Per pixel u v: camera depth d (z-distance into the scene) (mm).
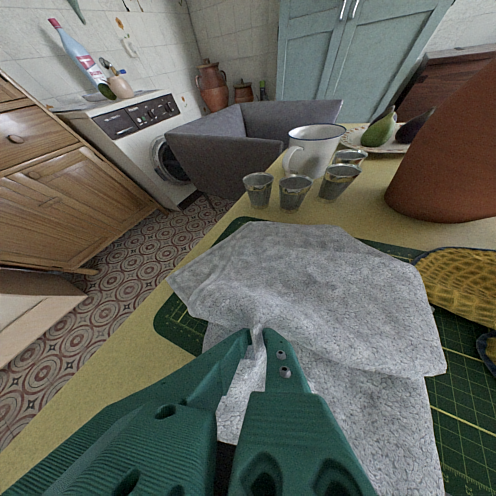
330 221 200
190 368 56
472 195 124
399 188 172
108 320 841
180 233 1205
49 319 807
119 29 928
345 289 108
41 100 808
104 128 689
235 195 875
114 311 869
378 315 95
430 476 63
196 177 904
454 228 171
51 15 734
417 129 261
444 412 91
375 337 84
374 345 79
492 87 92
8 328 687
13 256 699
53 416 113
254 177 201
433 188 139
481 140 99
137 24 982
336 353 75
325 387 87
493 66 96
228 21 1150
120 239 1247
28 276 857
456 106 108
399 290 100
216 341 112
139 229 1298
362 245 146
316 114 744
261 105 836
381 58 858
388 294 100
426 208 160
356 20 777
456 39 902
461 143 107
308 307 106
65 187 748
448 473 79
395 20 744
